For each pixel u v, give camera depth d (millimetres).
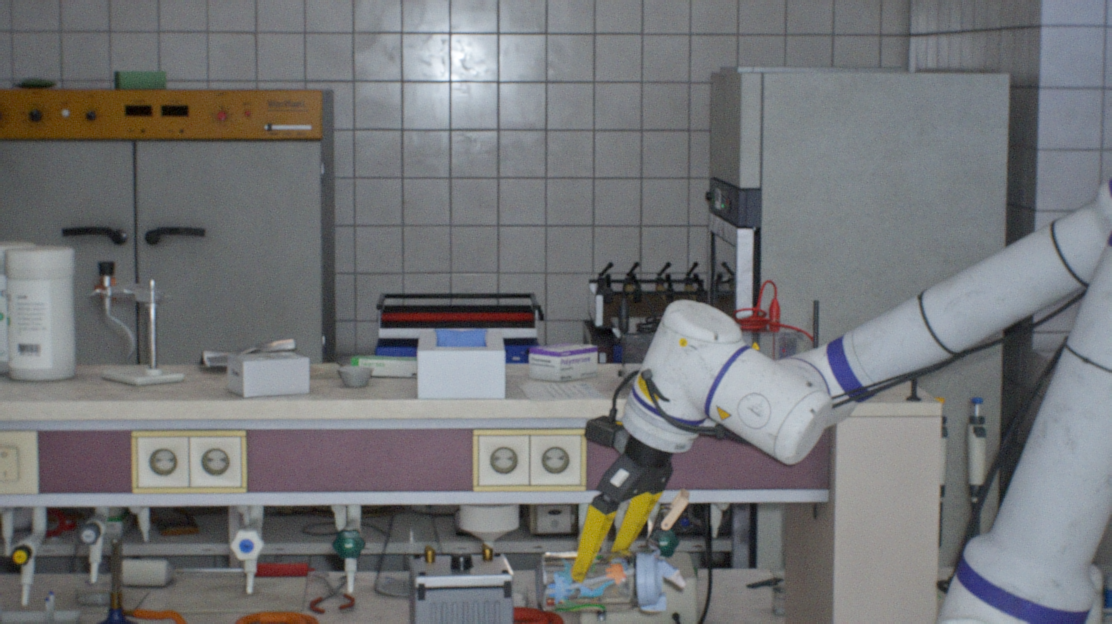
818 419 2649
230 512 6142
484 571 3341
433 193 6889
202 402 3013
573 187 6908
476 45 6844
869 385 2699
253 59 6816
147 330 6155
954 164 5351
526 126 6879
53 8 6769
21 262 3165
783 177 5334
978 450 3580
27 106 6057
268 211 6134
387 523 6433
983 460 3585
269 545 6159
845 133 5329
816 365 2740
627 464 2751
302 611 3696
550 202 6910
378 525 6405
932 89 5328
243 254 6144
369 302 6918
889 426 3021
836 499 3029
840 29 6893
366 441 3045
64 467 3029
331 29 6817
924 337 2674
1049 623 2475
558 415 3039
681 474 3072
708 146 6914
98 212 6111
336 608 3718
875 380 2718
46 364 3184
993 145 5350
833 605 3047
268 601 3744
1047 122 5374
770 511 5425
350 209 6882
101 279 3265
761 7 6873
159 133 6082
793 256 5357
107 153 6094
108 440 3028
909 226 5362
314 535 6265
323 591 3838
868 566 3042
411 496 3053
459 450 3053
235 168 6116
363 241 6895
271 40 6812
